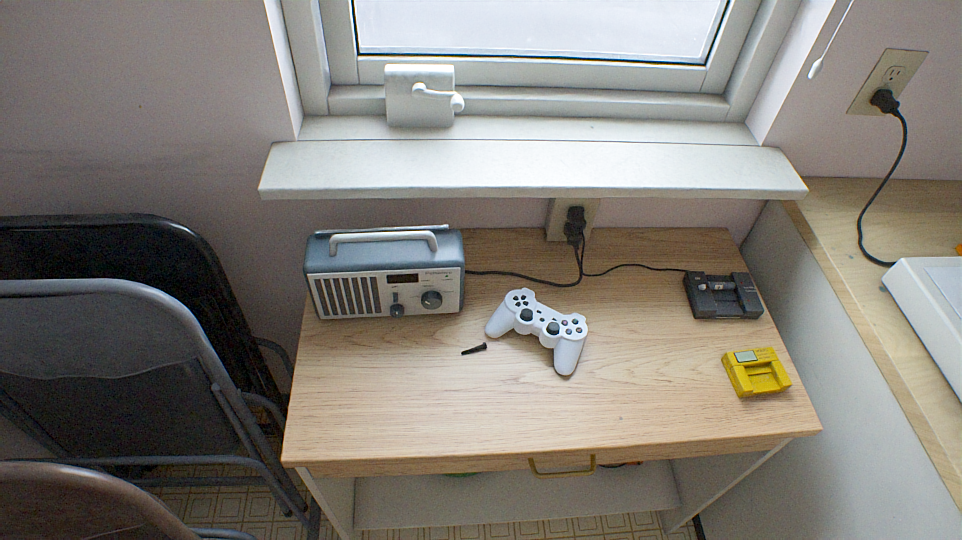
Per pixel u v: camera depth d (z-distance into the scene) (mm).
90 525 614
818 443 883
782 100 861
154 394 857
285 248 1036
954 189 1001
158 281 833
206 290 876
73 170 846
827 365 863
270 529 1307
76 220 735
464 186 799
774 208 1003
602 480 1294
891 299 799
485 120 911
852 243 875
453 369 831
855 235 889
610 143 894
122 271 802
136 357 773
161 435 943
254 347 1001
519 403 801
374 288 810
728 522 1173
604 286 959
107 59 709
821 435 876
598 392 822
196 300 897
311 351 833
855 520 795
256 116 805
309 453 729
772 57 870
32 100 743
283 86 771
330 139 852
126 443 957
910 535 693
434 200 973
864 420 781
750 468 982
